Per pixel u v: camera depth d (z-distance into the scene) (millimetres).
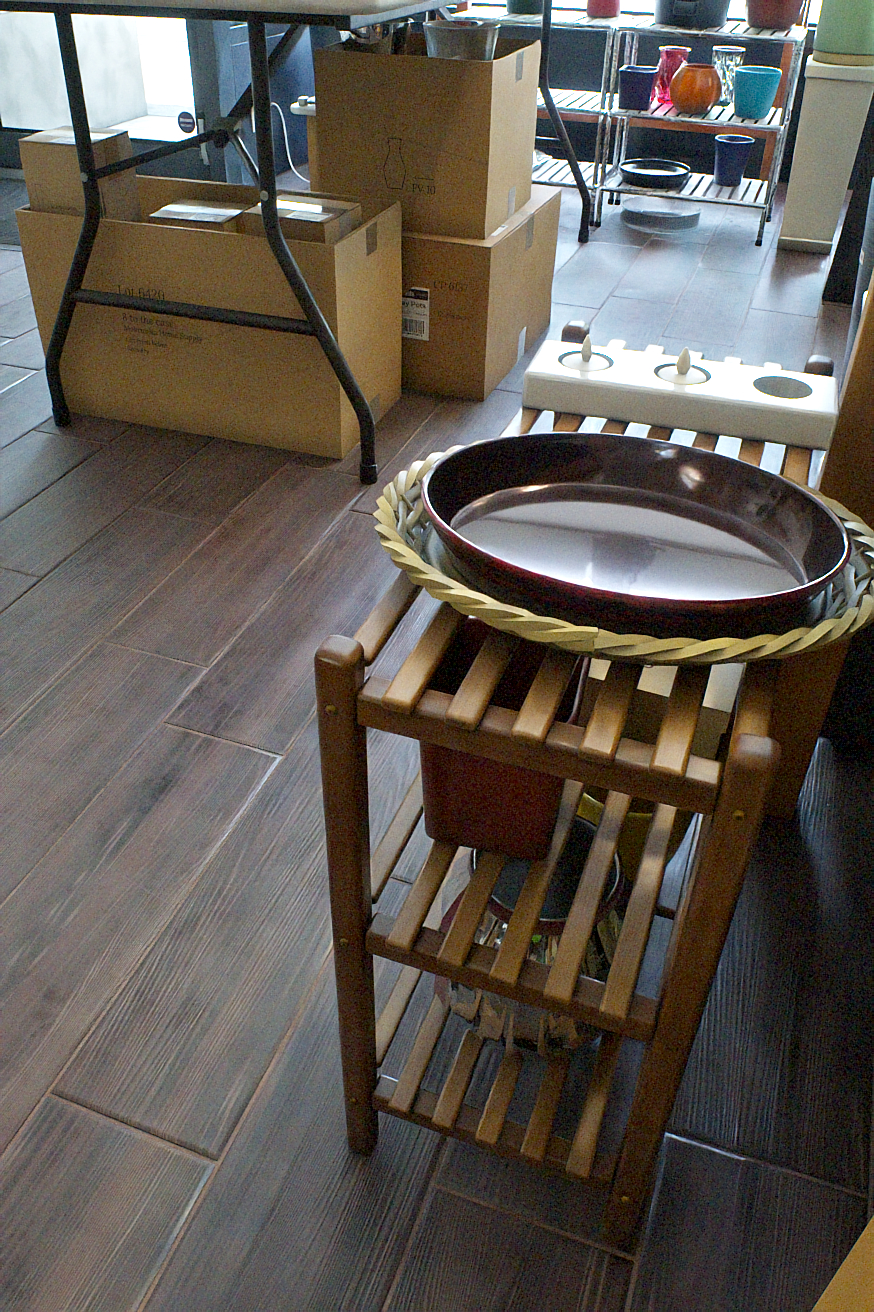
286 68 3379
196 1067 883
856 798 1153
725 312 2442
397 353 1945
